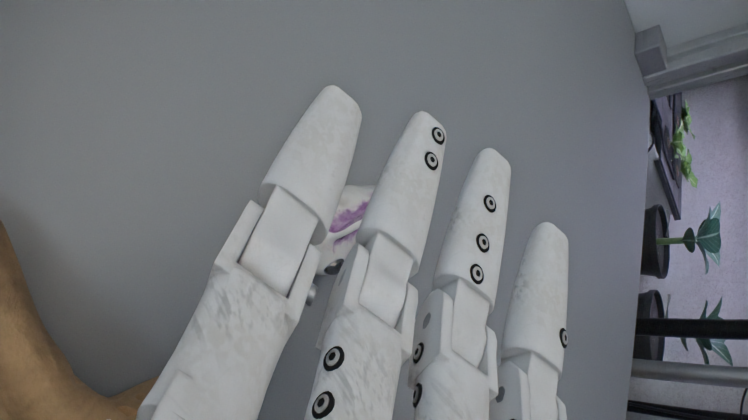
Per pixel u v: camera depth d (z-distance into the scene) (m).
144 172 0.144
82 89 0.132
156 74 0.148
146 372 0.140
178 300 0.149
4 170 0.115
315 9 0.198
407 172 0.085
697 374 0.578
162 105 0.149
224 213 0.163
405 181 0.083
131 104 0.142
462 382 0.072
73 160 0.129
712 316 0.836
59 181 0.126
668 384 0.992
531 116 0.333
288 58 0.187
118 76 0.140
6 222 0.115
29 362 0.084
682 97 1.274
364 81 0.216
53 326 0.122
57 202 0.125
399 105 0.232
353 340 0.064
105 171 0.136
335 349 0.063
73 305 0.127
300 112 0.189
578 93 0.403
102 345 0.132
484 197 0.094
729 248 1.000
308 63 0.194
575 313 0.366
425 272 0.238
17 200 0.117
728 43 0.499
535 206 0.328
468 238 0.089
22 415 0.083
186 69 0.156
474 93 0.281
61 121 0.127
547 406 0.082
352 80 0.211
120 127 0.139
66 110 0.128
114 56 0.139
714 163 1.114
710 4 0.490
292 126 0.186
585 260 0.387
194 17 0.159
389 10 0.232
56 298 0.123
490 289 0.087
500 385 0.086
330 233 0.173
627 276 0.469
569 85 0.389
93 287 0.131
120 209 0.138
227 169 0.165
